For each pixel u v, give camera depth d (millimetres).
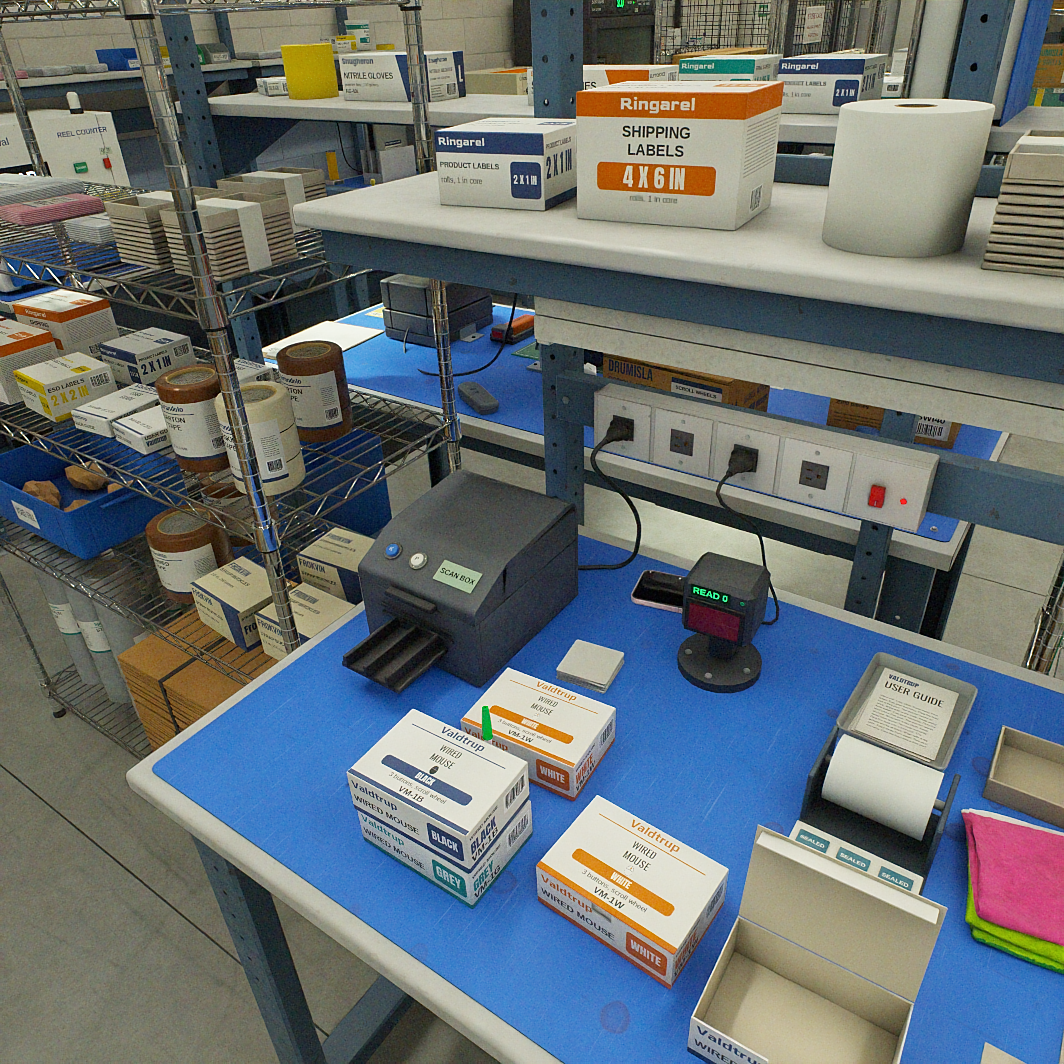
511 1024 725
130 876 1904
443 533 1111
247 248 1124
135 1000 1661
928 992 736
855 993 708
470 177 900
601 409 1197
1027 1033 705
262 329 4541
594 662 1098
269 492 1296
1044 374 616
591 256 766
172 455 3757
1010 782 924
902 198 656
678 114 751
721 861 856
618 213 822
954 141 633
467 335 2341
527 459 1855
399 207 927
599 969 764
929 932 649
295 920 1797
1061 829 874
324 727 1036
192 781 970
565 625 1192
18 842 1994
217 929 1785
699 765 964
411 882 847
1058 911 770
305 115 1716
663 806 917
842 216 694
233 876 1051
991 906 766
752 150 767
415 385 2055
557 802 926
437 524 1129
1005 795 894
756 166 790
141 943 1764
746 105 722
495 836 815
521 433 1805
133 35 892
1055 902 777
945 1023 714
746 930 748
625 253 744
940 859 849
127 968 1718
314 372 1391
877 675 1077
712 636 1036
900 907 638
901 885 788
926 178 646
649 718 1031
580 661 1101
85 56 3530
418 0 1176
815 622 1179
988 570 2800
